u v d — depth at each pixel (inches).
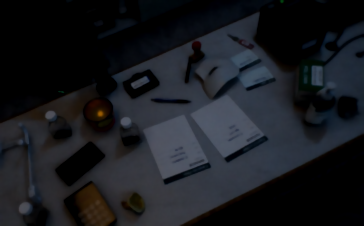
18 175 42.01
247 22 50.68
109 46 104.35
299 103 41.46
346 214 68.10
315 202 64.37
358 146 44.97
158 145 41.40
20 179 41.66
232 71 44.02
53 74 56.02
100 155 41.11
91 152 41.58
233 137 40.54
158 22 107.01
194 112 43.28
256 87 44.00
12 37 49.19
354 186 70.88
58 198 39.55
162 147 41.16
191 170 38.99
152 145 41.52
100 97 43.24
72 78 54.94
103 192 39.13
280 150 38.84
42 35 91.02
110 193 38.93
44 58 53.74
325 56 45.19
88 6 96.84
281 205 53.26
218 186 37.56
